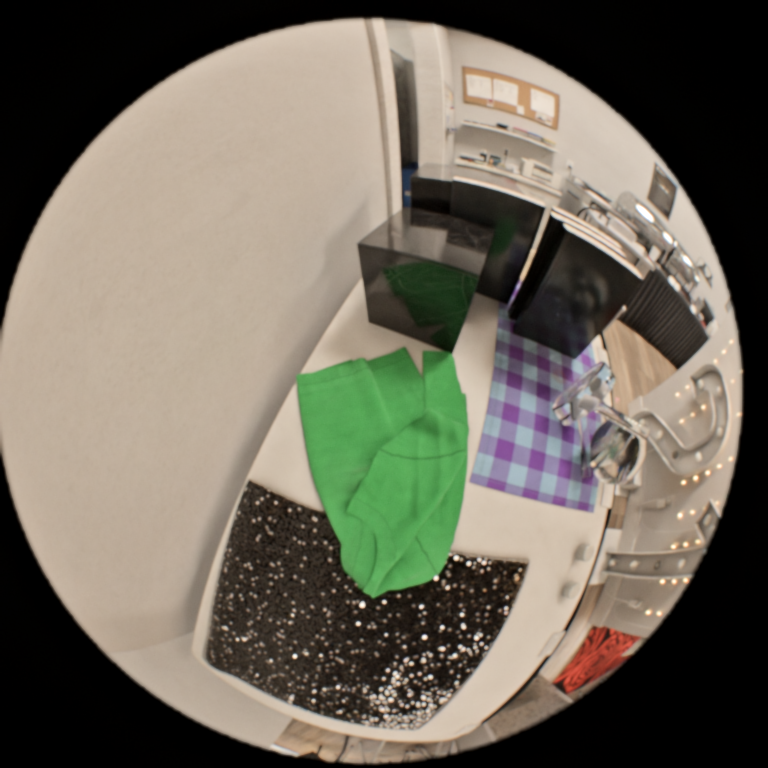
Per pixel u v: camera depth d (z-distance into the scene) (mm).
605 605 328
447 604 180
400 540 216
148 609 116
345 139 260
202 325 216
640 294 853
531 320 295
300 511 250
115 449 131
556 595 154
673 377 462
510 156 1042
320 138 215
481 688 90
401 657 147
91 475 96
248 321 287
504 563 193
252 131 122
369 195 442
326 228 362
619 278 146
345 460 274
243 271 243
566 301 232
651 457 565
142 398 161
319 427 296
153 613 122
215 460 293
